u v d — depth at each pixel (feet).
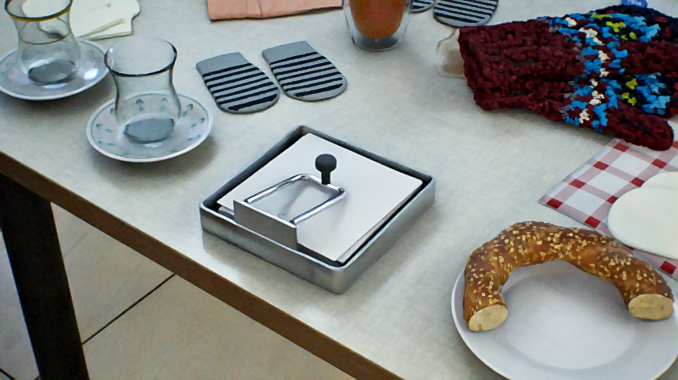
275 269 2.706
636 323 2.514
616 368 2.389
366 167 2.922
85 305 6.065
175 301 6.088
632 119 3.087
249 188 2.850
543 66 3.218
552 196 2.929
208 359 5.736
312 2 3.771
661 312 2.487
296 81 3.372
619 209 2.860
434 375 2.423
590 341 2.474
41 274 4.044
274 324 2.634
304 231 2.710
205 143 3.139
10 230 3.906
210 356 5.753
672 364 2.447
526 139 3.150
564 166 3.044
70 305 4.249
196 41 3.606
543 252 2.596
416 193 2.878
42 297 4.111
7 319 5.979
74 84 3.352
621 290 2.523
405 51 3.550
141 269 6.302
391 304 2.605
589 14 3.437
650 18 3.399
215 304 6.068
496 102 3.213
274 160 2.949
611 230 2.796
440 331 2.532
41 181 3.035
